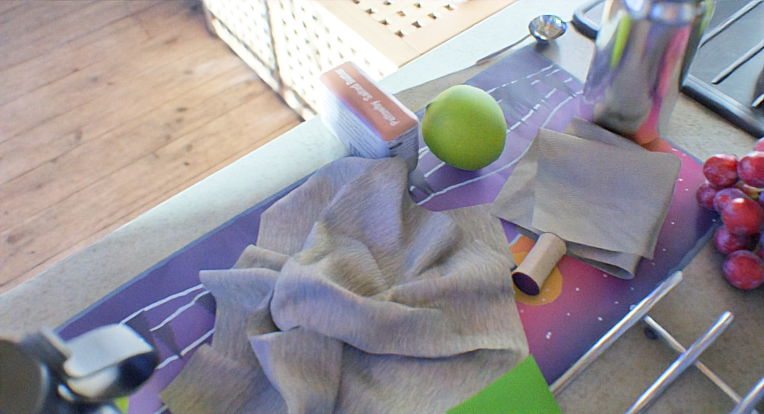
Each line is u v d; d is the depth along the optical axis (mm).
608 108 568
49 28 2192
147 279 508
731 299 488
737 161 513
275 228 536
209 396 441
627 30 512
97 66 2056
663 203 528
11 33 2178
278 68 1851
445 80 654
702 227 530
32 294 502
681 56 516
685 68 531
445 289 472
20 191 1725
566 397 442
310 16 1519
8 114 1920
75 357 267
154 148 1818
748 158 485
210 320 484
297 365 436
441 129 534
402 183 528
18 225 1652
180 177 1746
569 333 471
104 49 2111
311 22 1529
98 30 2178
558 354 461
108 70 2042
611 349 464
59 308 494
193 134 1850
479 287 478
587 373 452
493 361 457
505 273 488
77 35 2163
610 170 550
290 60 1744
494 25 712
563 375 432
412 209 543
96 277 511
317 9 1428
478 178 569
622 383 447
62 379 250
